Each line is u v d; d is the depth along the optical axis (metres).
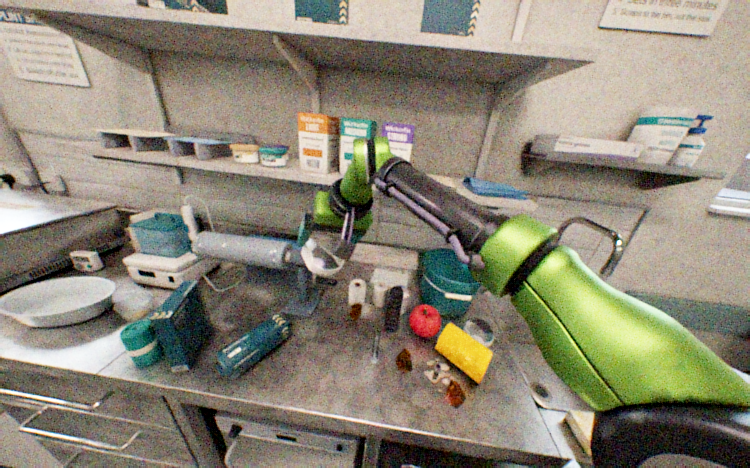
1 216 0.697
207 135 0.810
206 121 0.831
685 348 0.093
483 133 0.755
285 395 0.481
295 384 0.503
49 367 0.489
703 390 0.085
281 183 0.901
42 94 0.852
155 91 0.791
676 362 0.090
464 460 0.966
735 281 0.874
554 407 0.517
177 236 0.896
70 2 0.492
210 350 0.554
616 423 0.095
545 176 0.790
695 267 0.868
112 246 0.873
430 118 0.753
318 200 0.330
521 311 0.137
